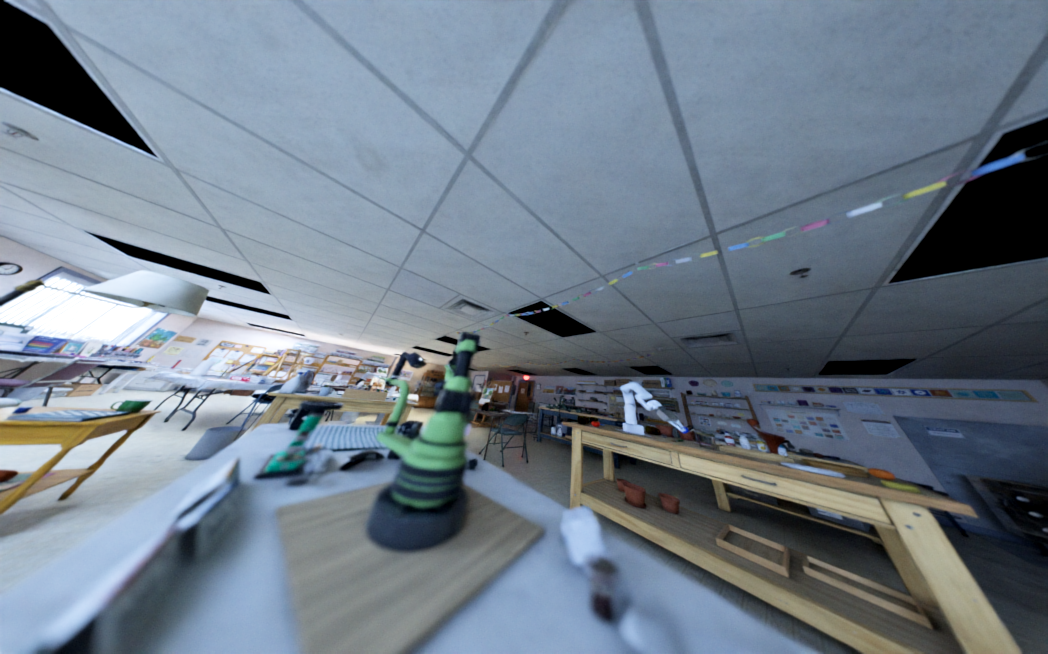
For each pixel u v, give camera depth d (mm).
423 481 356
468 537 346
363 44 613
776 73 569
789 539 1610
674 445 1233
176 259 2164
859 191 812
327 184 1079
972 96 565
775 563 940
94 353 3309
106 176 1213
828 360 2613
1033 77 525
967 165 700
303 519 338
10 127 988
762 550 1074
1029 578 1499
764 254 1159
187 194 1269
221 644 183
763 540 1144
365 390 1995
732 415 3964
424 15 551
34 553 783
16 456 1384
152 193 1297
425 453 385
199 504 353
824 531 1826
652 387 5005
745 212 947
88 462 1423
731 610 282
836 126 651
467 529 366
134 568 187
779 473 934
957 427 2546
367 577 254
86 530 907
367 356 7279
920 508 725
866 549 1610
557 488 2005
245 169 1054
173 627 190
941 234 934
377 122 792
